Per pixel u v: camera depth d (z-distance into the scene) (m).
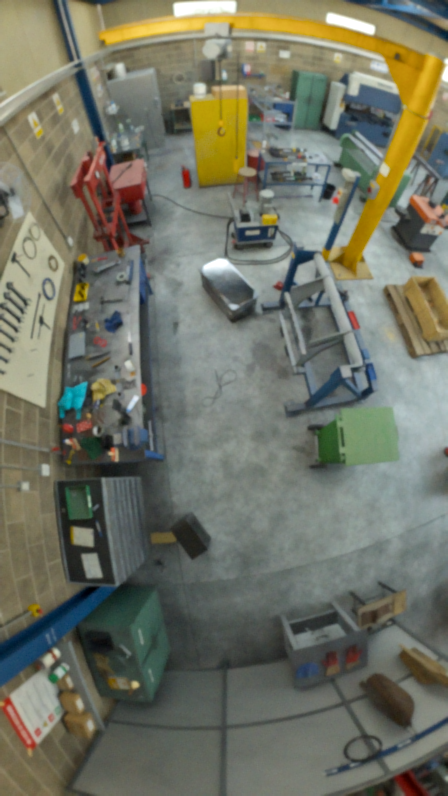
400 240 4.072
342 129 5.174
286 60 3.836
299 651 1.611
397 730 0.607
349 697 1.190
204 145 3.640
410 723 0.576
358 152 4.348
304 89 4.413
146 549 2.453
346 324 2.245
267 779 0.483
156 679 1.572
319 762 0.557
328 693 1.328
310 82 4.183
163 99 4.812
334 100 4.464
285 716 1.157
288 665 1.914
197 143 3.585
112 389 2.316
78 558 1.766
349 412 2.157
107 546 1.808
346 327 2.238
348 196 2.544
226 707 1.367
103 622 1.600
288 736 0.908
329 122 5.164
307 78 4.309
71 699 0.877
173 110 5.131
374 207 2.667
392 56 0.975
